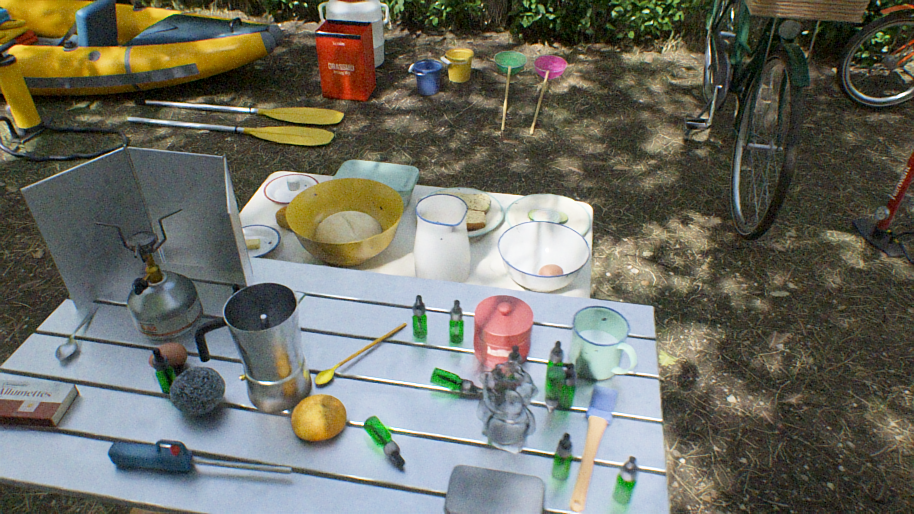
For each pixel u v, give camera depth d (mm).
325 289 1165
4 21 3858
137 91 3647
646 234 2634
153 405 961
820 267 2478
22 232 2606
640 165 3059
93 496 851
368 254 1317
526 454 902
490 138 3254
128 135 3236
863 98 3515
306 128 3273
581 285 1334
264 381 917
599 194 2863
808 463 1803
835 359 2111
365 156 3099
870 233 2622
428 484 863
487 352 1006
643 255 2526
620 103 3579
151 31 3598
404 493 852
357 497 847
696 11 3924
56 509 1678
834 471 1785
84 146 3157
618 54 4136
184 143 3187
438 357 1040
